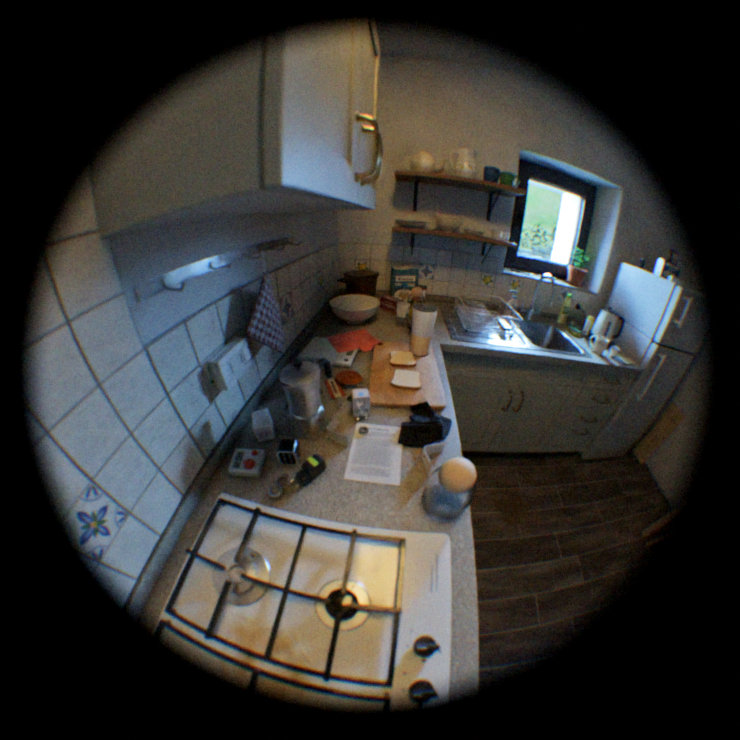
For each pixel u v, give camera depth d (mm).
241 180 156
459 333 1163
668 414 1103
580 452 1441
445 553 366
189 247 374
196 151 139
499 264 1353
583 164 865
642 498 1024
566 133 787
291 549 367
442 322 1258
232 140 136
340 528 411
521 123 839
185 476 399
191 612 227
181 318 391
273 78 105
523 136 882
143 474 293
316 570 339
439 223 1154
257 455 527
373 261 1464
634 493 1081
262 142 139
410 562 355
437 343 1057
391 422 664
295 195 236
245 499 447
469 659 199
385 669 196
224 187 160
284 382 512
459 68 713
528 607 710
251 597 278
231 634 216
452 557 361
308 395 536
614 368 963
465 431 1394
